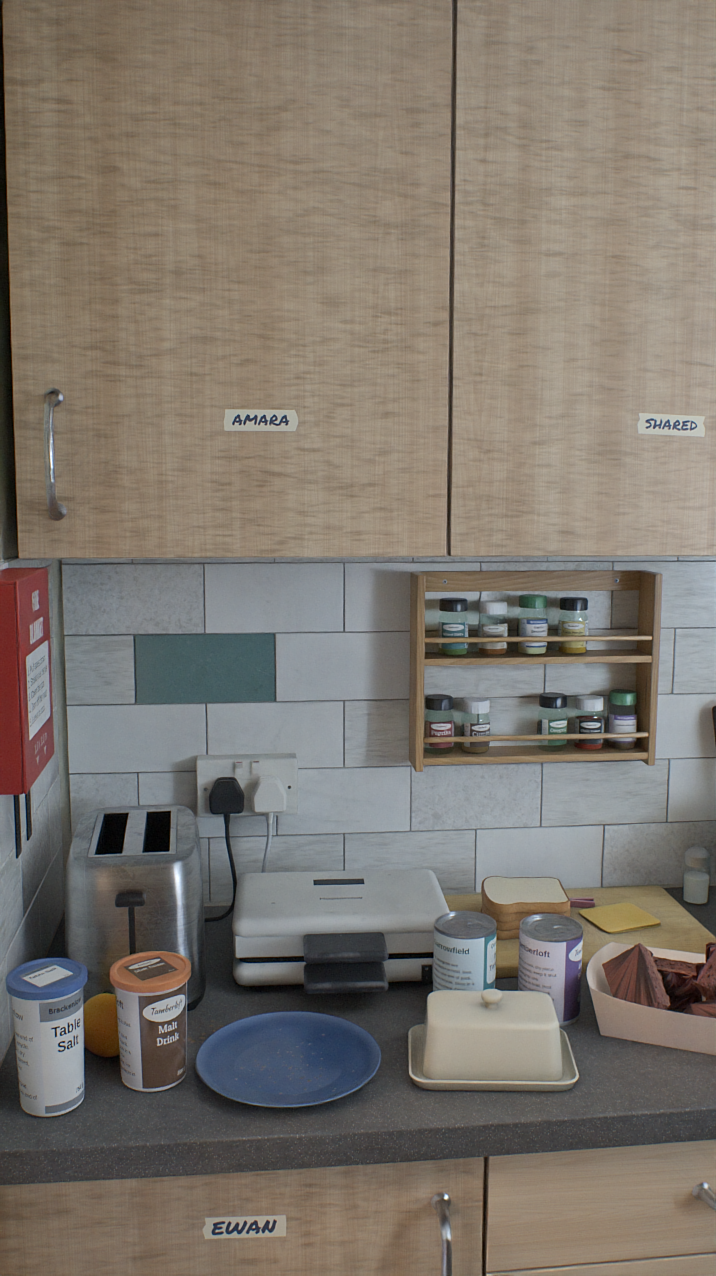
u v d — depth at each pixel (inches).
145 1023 44.30
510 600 64.59
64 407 48.83
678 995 51.39
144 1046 44.48
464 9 48.41
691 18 49.56
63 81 46.97
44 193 47.51
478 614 64.49
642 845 67.61
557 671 65.50
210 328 49.07
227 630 62.98
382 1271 44.69
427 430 50.77
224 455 49.89
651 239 50.72
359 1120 43.08
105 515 49.66
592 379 51.30
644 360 51.45
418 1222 44.56
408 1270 44.81
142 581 62.07
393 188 49.13
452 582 63.73
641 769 66.94
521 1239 45.20
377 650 64.10
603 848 67.43
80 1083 43.75
